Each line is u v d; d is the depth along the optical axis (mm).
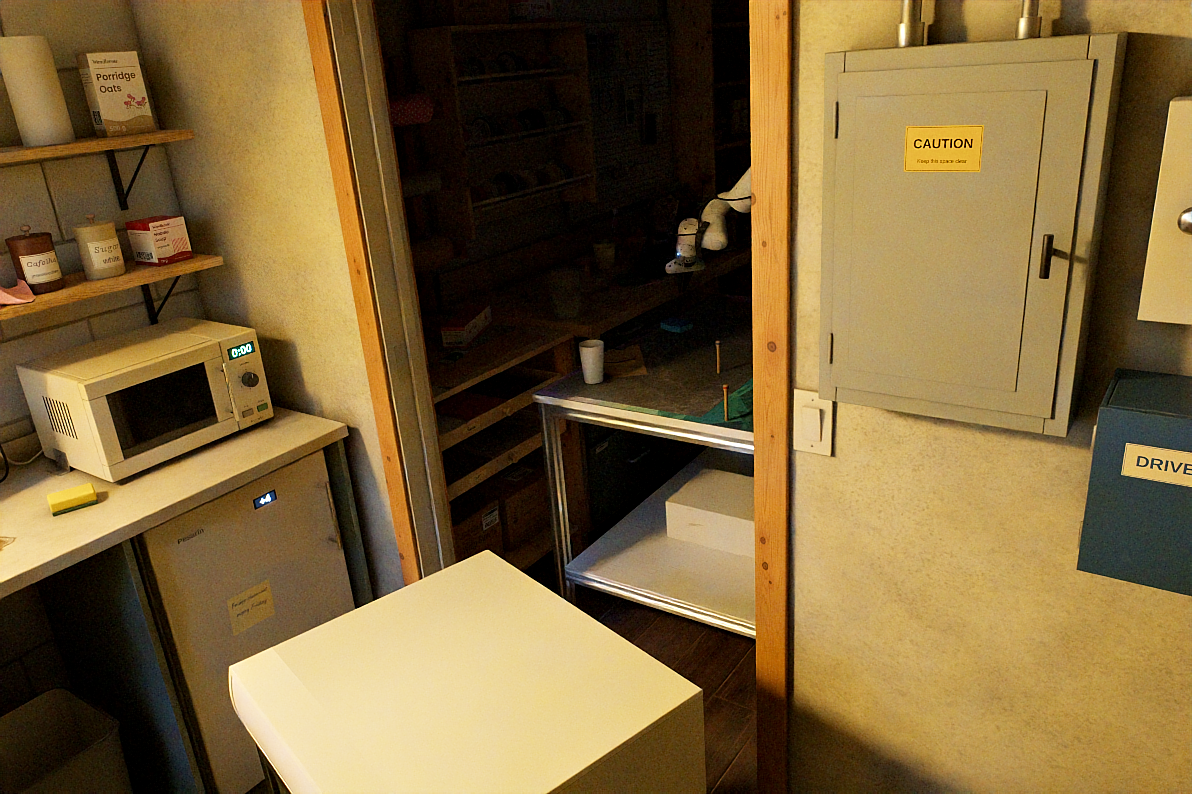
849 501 1574
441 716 1355
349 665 1488
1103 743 1455
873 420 1495
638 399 2541
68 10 2177
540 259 3771
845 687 1717
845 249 1323
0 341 2166
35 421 2176
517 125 3320
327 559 2412
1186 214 1063
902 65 1195
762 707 1838
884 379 1356
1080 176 1120
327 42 1910
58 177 2216
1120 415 1121
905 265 1278
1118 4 1114
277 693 1434
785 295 1494
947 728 1616
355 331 2214
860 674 1687
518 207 3617
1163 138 1134
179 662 2103
